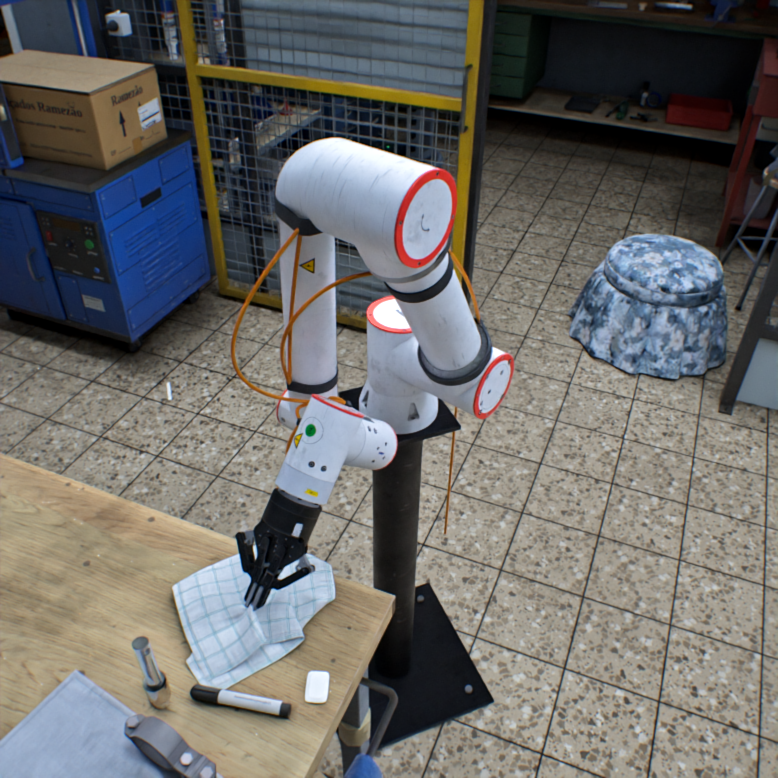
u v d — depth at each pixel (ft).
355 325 10.378
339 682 3.247
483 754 5.791
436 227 2.837
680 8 14.086
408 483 4.786
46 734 3.024
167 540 3.862
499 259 12.228
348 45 8.588
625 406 9.248
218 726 3.077
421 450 4.723
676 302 9.328
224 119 10.251
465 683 6.228
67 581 3.643
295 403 3.703
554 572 7.210
